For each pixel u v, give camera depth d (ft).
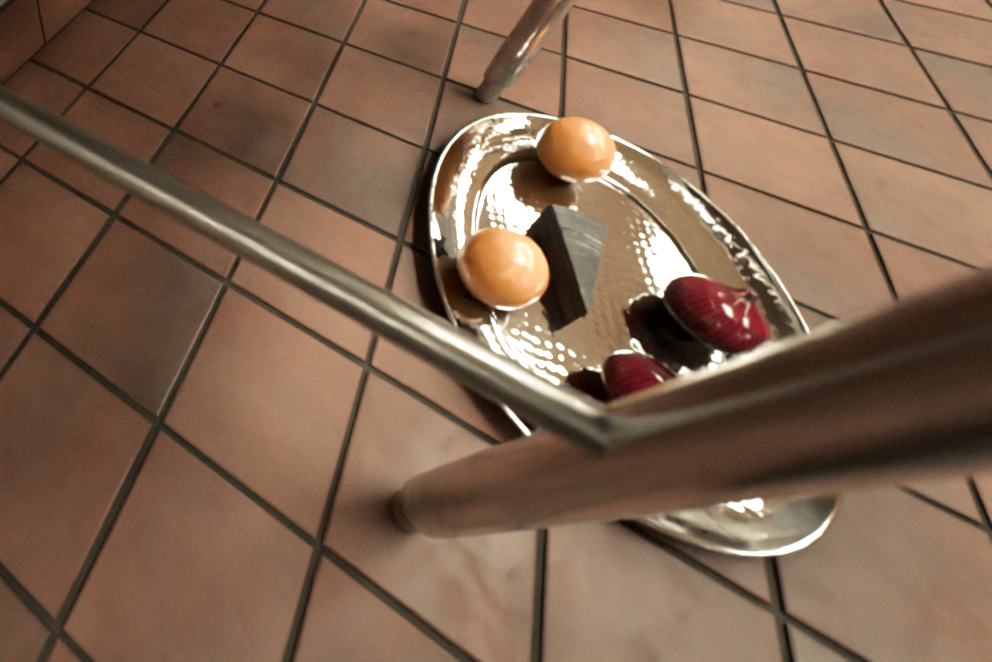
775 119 2.406
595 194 2.142
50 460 1.559
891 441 0.478
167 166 2.304
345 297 0.919
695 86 2.563
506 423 1.595
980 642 1.252
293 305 1.863
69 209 2.162
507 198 2.137
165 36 2.931
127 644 1.289
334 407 1.637
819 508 1.379
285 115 2.496
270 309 1.866
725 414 0.604
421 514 1.269
